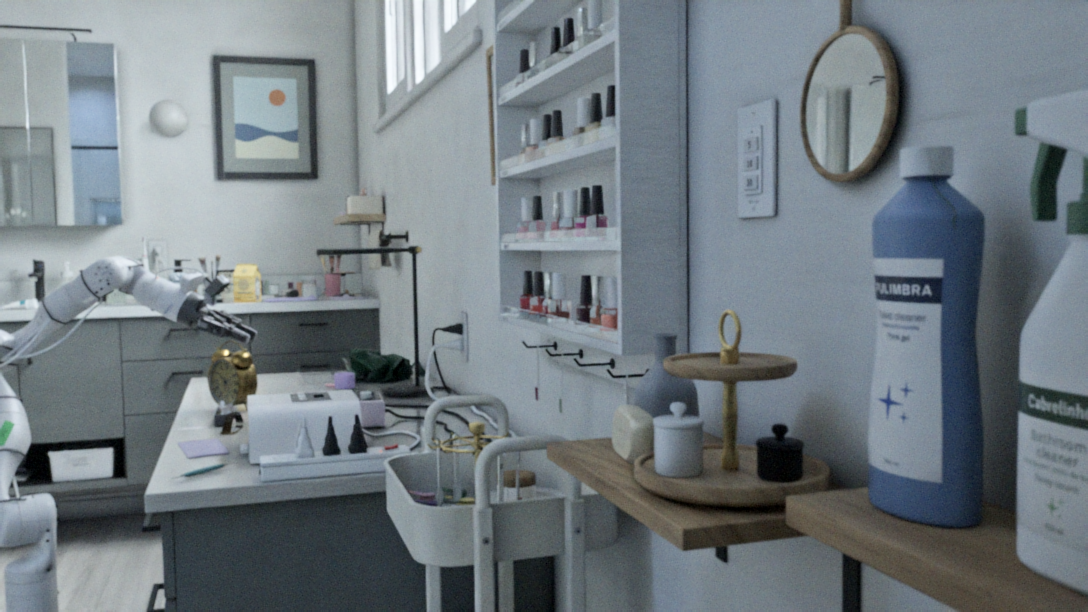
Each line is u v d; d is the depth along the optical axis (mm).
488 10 1967
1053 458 513
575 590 1206
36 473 3596
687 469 805
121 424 3485
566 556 1214
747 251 990
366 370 2588
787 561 936
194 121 4016
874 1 779
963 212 603
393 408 2162
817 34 857
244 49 4059
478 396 1517
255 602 1513
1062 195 607
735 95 1002
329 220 4205
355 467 1537
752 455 889
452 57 2219
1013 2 640
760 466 796
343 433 1658
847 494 703
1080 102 505
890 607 786
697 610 1130
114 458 3569
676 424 802
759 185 946
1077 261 505
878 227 651
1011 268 650
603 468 923
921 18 727
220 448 1744
